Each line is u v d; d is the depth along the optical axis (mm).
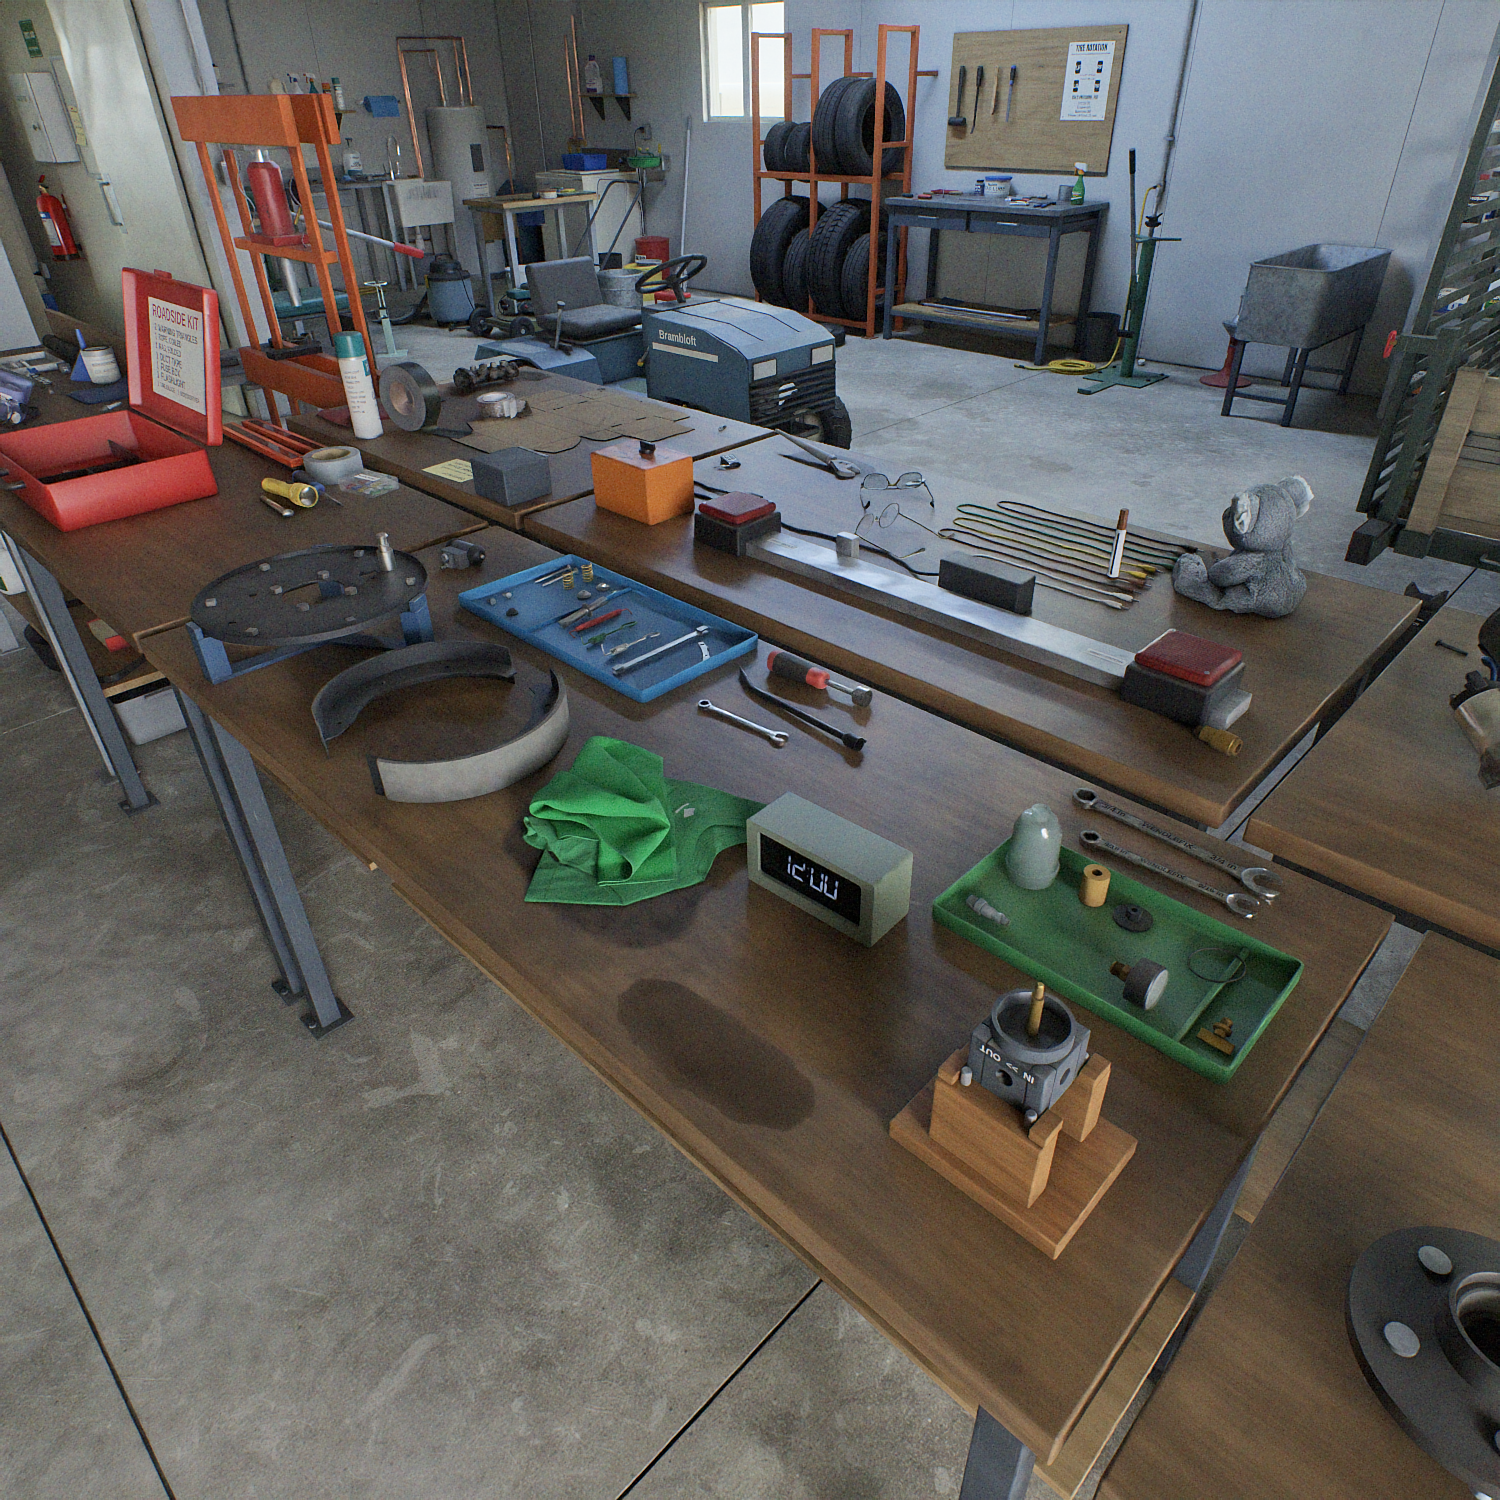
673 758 1268
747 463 2244
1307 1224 742
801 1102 837
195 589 1721
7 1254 1636
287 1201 1707
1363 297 5375
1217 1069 836
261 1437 1408
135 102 5061
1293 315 5068
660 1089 851
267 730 1338
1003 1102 734
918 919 1018
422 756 1280
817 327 4301
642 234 8956
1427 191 5278
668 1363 1481
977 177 6933
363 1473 1369
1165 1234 737
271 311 3210
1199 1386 652
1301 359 5160
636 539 1880
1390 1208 752
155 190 5313
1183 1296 1335
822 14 7250
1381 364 5727
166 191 5242
